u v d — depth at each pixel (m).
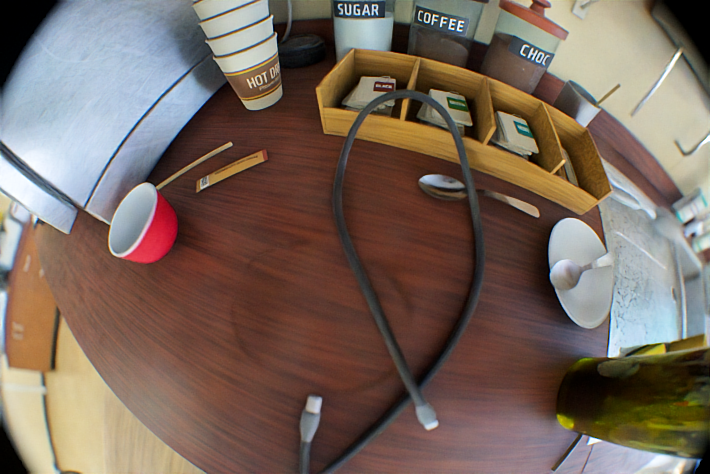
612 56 0.118
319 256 0.183
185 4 0.112
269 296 0.173
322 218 0.194
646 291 0.174
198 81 0.215
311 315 0.168
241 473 0.121
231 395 0.146
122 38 0.073
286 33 0.285
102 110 0.103
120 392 0.133
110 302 0.166
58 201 0.086
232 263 0.182
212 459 0.123
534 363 0.151
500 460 0.123
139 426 0.193
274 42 0.178
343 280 0.177
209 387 0.147
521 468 0.117
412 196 0.201
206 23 0.114
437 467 0.126
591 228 0.193
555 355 0.151
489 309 0.168
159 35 0.115
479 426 0.137
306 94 0.258
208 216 0.198
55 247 0.194
